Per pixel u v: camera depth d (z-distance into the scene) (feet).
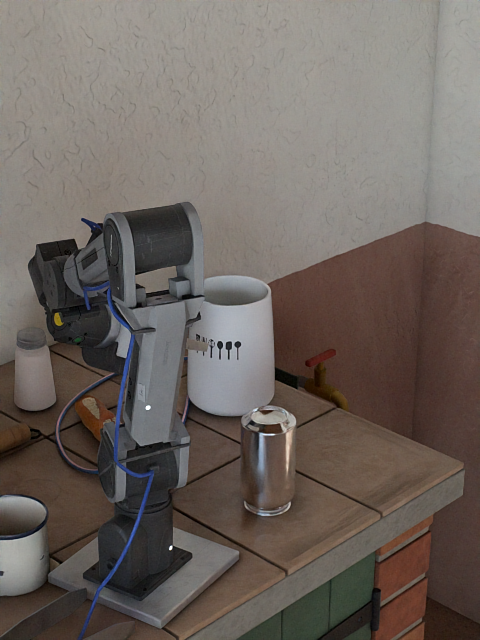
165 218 4.378
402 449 5.968
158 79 6.883
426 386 9.359
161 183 7.114
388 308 8.927
